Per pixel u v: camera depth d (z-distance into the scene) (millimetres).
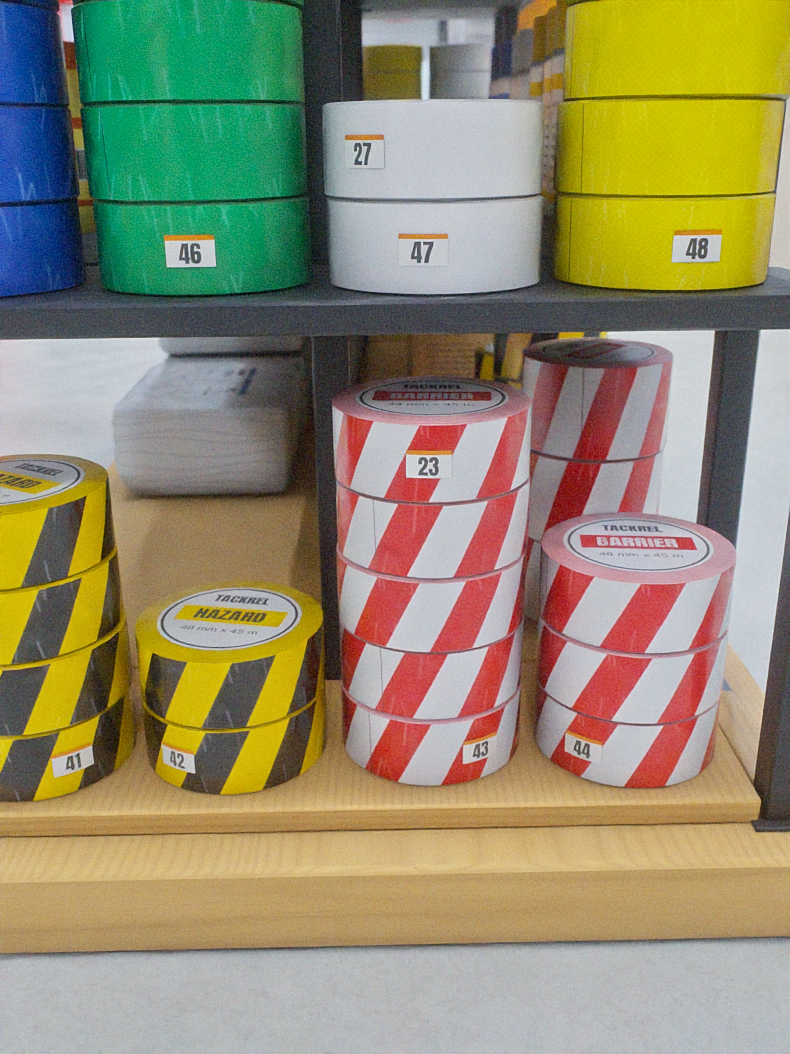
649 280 549
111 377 2171
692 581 609
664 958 629
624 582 609
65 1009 597
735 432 732
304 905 623
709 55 509
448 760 654
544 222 992
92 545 629
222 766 646
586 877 619
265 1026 584
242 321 536
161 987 612
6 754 636
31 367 2274
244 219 543
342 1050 568
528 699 762
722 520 755
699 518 772
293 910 624
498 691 656
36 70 537
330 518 749
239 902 621
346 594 647
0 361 2339
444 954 634
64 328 535
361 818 645
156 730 659
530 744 706
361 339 1877
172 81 512
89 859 626
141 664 654
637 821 649
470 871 617
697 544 659
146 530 1098
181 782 658
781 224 3254
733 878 622
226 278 549
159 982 615
